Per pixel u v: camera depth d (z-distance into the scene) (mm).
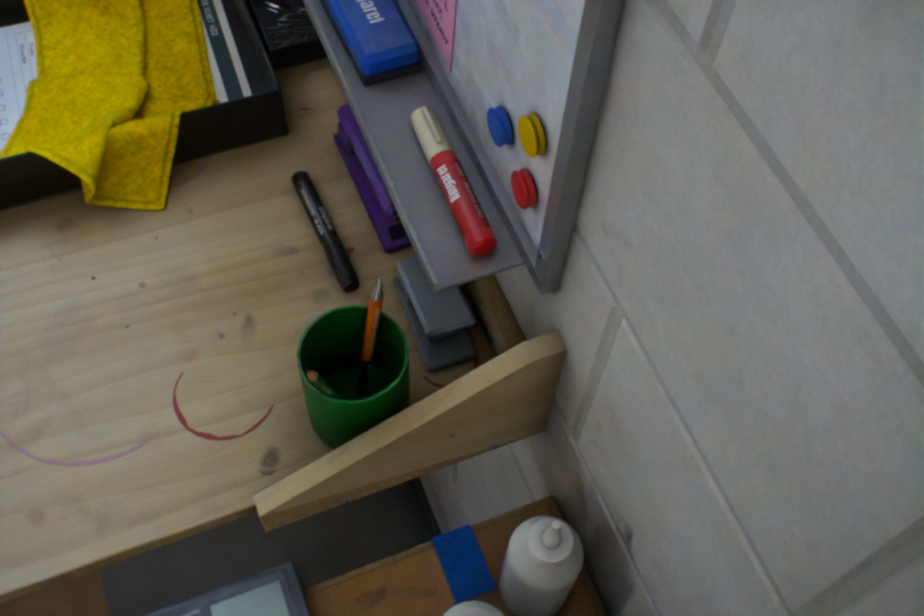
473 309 876
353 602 805
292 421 810
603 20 471
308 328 743
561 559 703
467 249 703
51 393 812
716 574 574
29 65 990
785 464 455
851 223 354
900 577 395
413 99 775
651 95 469
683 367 529
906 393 354
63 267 876
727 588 565
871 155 333
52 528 754
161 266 882
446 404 719
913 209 322
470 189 709
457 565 825
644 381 588
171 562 1707
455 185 707
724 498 536
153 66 996
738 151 411
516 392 740
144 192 916
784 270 406
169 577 1693
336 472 735
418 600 809
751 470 490
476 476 1195
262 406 816
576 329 677
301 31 1027
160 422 804
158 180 919
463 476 1282
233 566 1709
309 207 906
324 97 997
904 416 360
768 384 447
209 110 900
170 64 998
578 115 527
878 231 342
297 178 922
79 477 776
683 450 564
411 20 800
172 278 876
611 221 562
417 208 720
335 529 1752
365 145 891
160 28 1024
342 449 739
